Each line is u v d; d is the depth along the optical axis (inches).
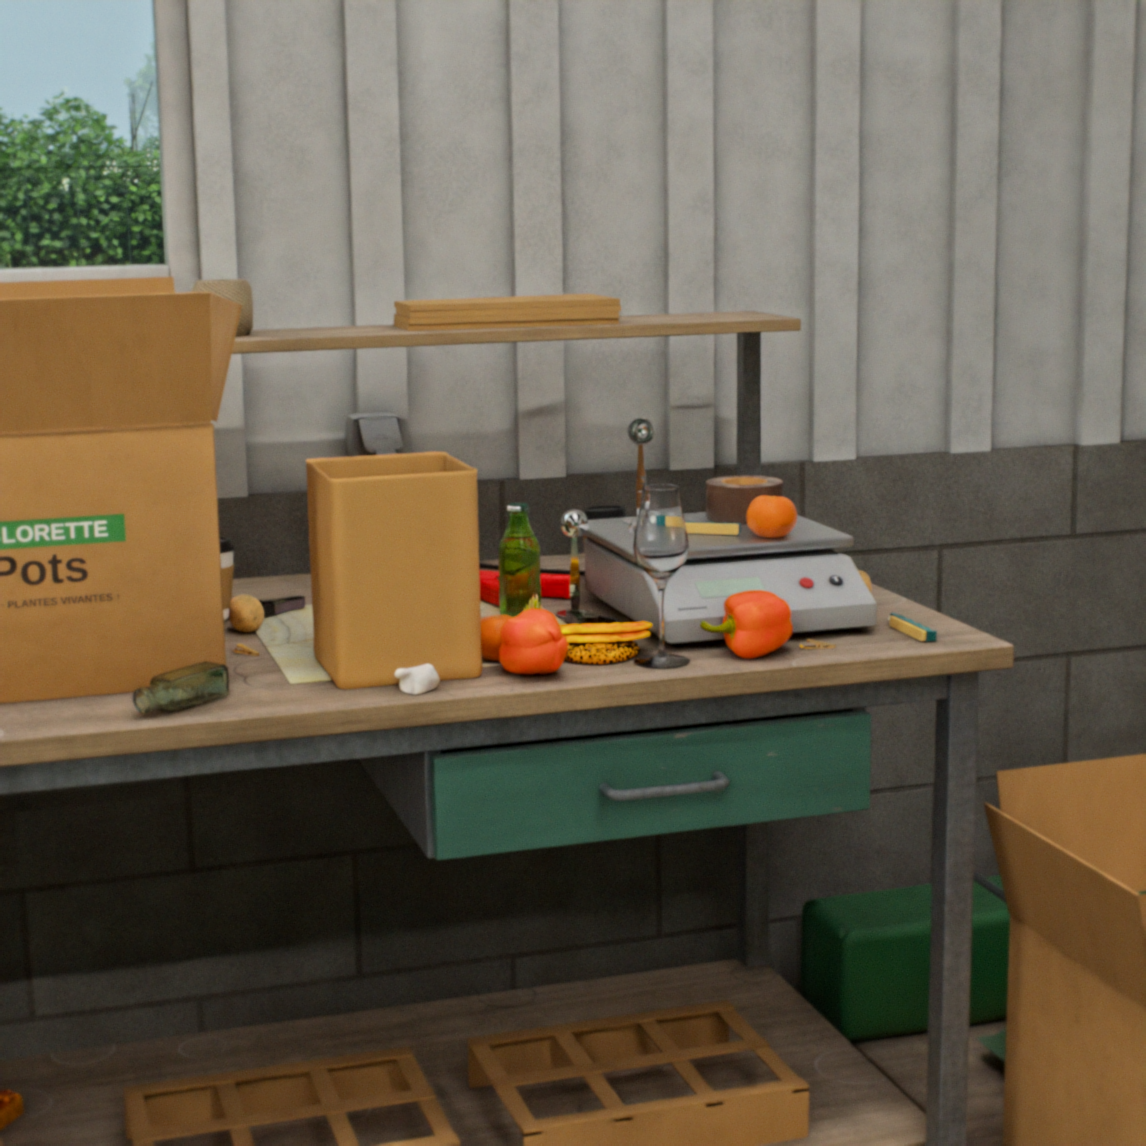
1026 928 98.59
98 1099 106.98
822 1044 112.48
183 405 85.43
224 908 120.56
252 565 117.12
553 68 116.95
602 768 89.33
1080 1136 94.93
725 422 125.37
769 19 121.26
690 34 119.05
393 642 87.61
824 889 132.89
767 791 92.06
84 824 117.00
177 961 120.30
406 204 116.72
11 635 85.40
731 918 131.18
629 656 91.69
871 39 123.49
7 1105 104.25
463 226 117.99
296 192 114.67
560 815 89.14
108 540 85.87
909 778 133.26
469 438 120.55
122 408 84.68
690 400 123.46
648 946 129.73
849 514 128.22
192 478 86.48
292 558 117.77
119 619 86.67
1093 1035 93.12
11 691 85.85
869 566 129.36
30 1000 118.01
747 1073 109.00
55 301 81.80
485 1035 107.58
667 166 120.35
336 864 122.19
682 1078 102.74
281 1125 103.77
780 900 132.04
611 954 129.03
